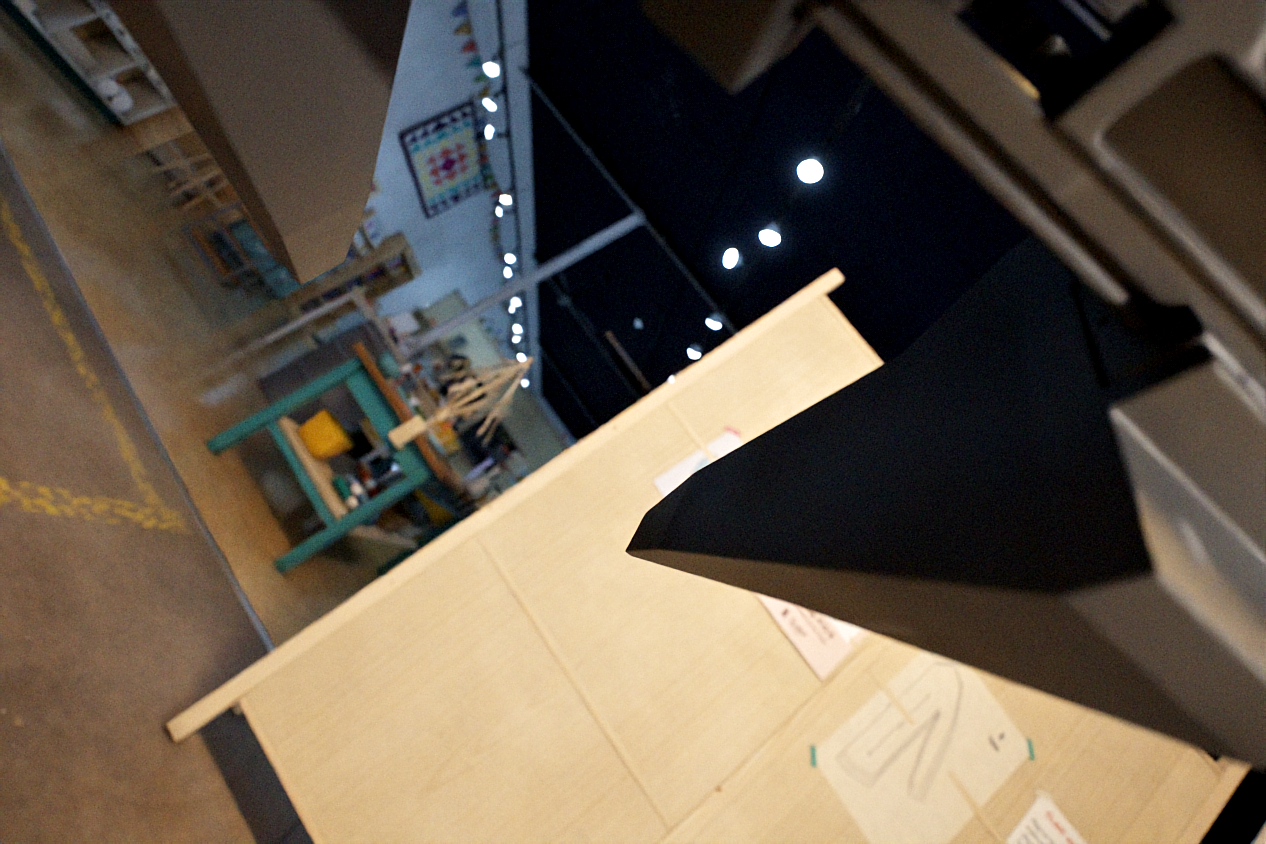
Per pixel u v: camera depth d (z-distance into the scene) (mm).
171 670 1382
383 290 8881
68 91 3843
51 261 2105
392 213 7934
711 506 89
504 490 9718
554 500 1506
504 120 7782
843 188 4208
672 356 8595
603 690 1384
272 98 70
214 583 1807
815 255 4850
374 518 2701
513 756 1319
